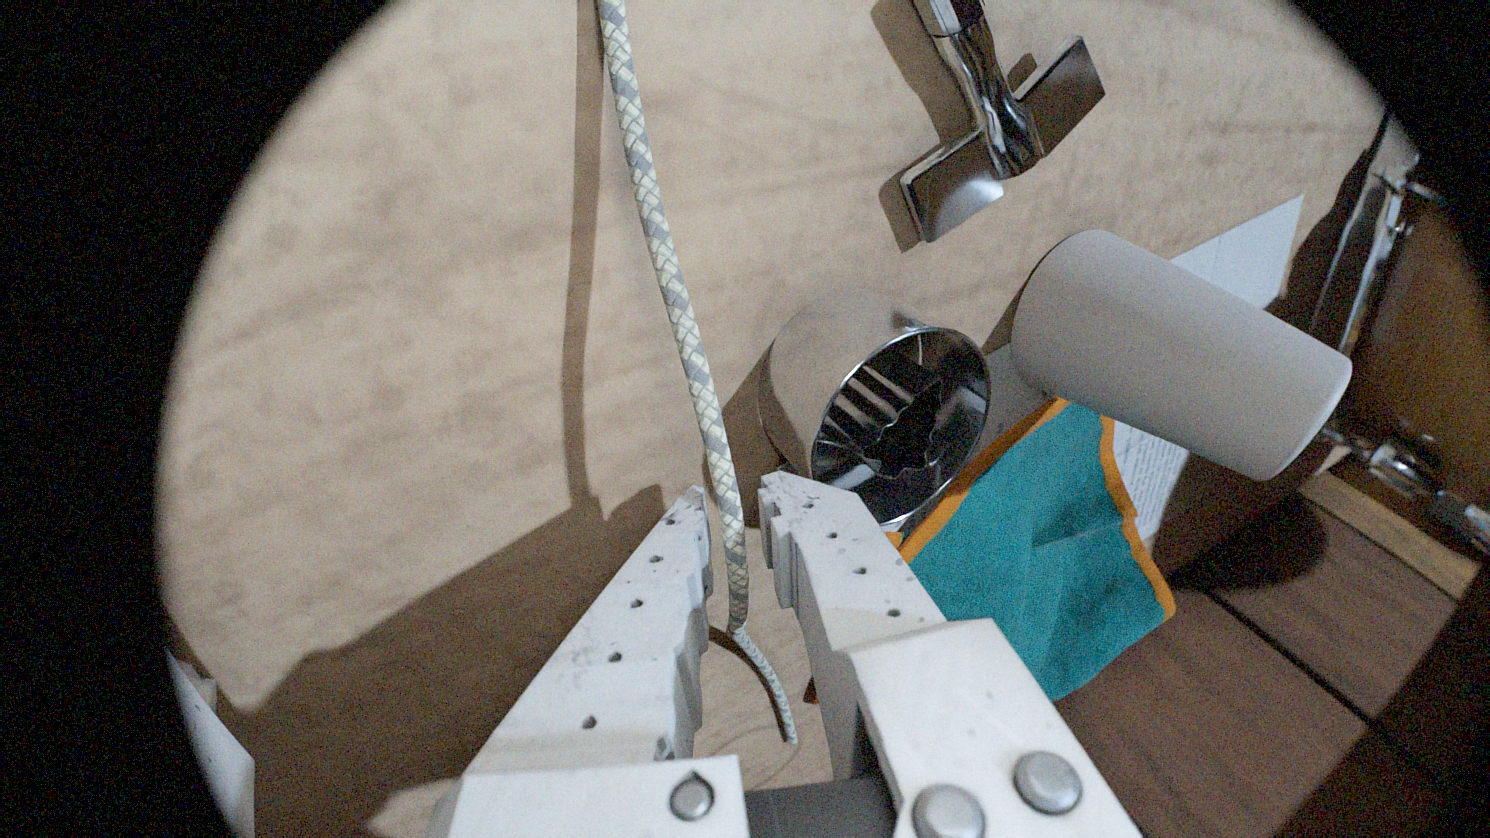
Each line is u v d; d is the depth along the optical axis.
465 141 0.083
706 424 0.094
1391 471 0.274
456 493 0.115
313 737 0.128
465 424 0.109
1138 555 0.264
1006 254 0.153
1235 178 0.182
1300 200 0.209
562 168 0.093
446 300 0.095
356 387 0.095
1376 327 0.250
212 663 0.104
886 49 0.107
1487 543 0.238
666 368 0.124
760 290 0.124
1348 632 0.349
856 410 0.133
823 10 0.097
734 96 0.099
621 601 0.083
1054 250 0.158
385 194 0.082
